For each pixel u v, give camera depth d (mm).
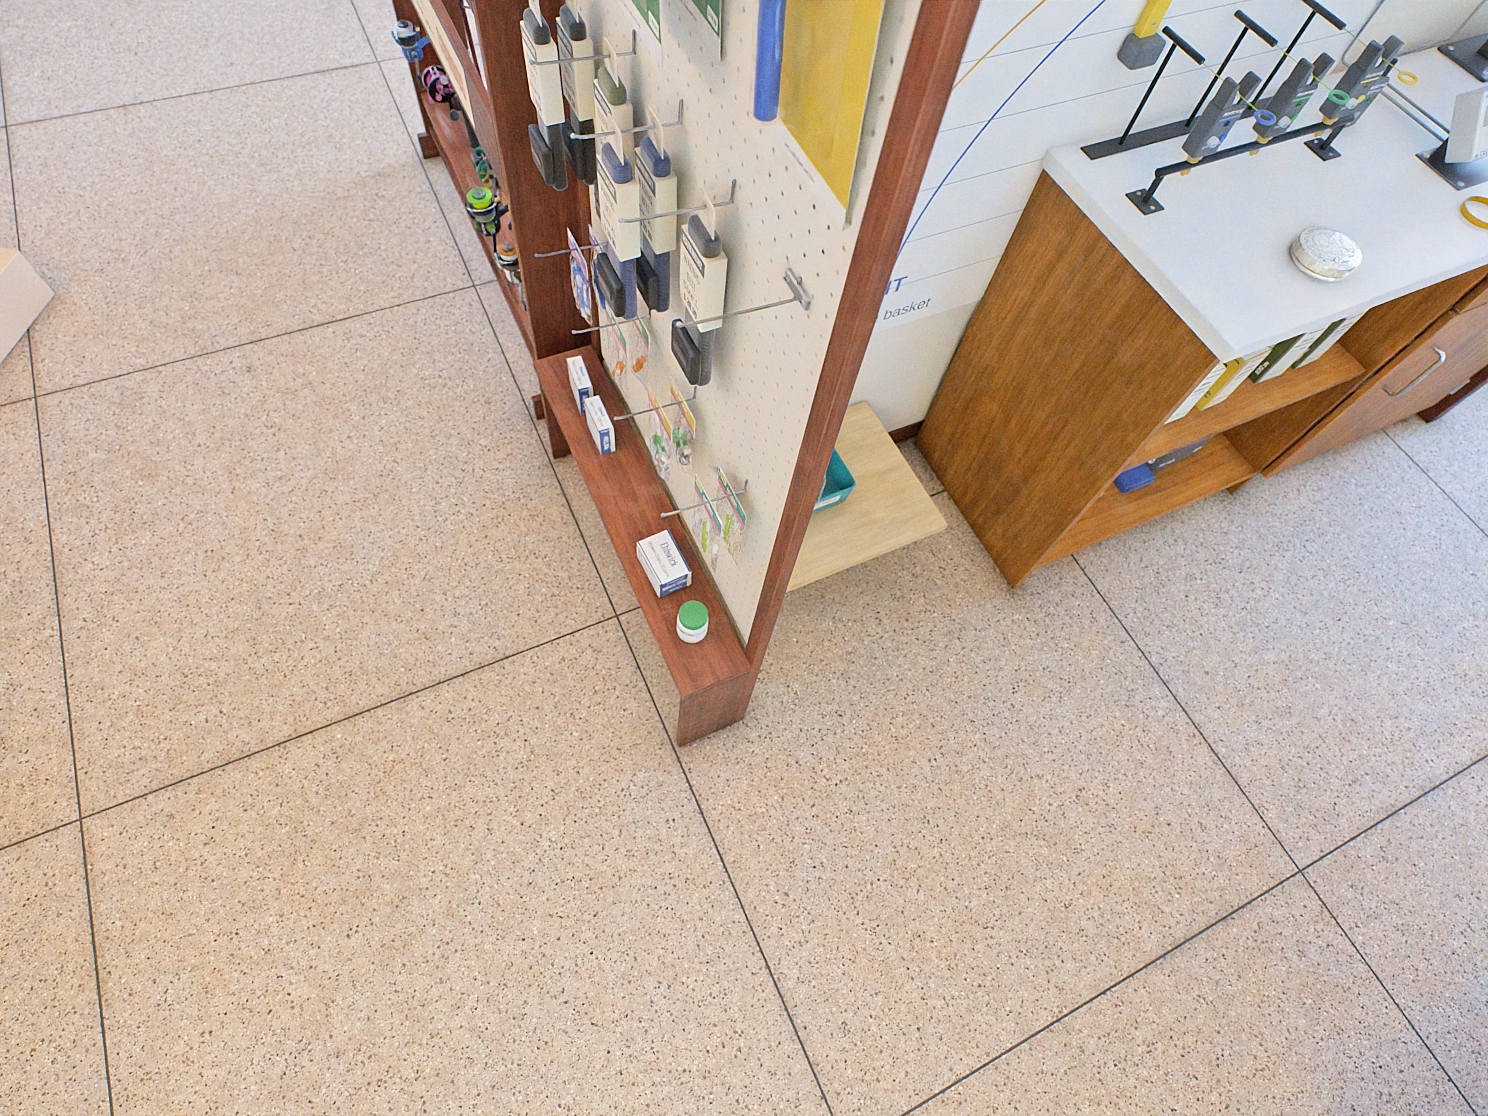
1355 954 1519
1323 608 1874
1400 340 1551
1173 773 1659
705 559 1442
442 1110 1299
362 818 1498
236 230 2171
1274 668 1791
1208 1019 1447
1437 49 1550
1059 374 1473
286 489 1812
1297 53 1392
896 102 527
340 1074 1311
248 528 1759
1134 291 1264
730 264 893
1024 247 1447
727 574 1340
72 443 1825
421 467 1867
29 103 2341
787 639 1734
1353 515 2009
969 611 1800
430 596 1717
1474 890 1592
